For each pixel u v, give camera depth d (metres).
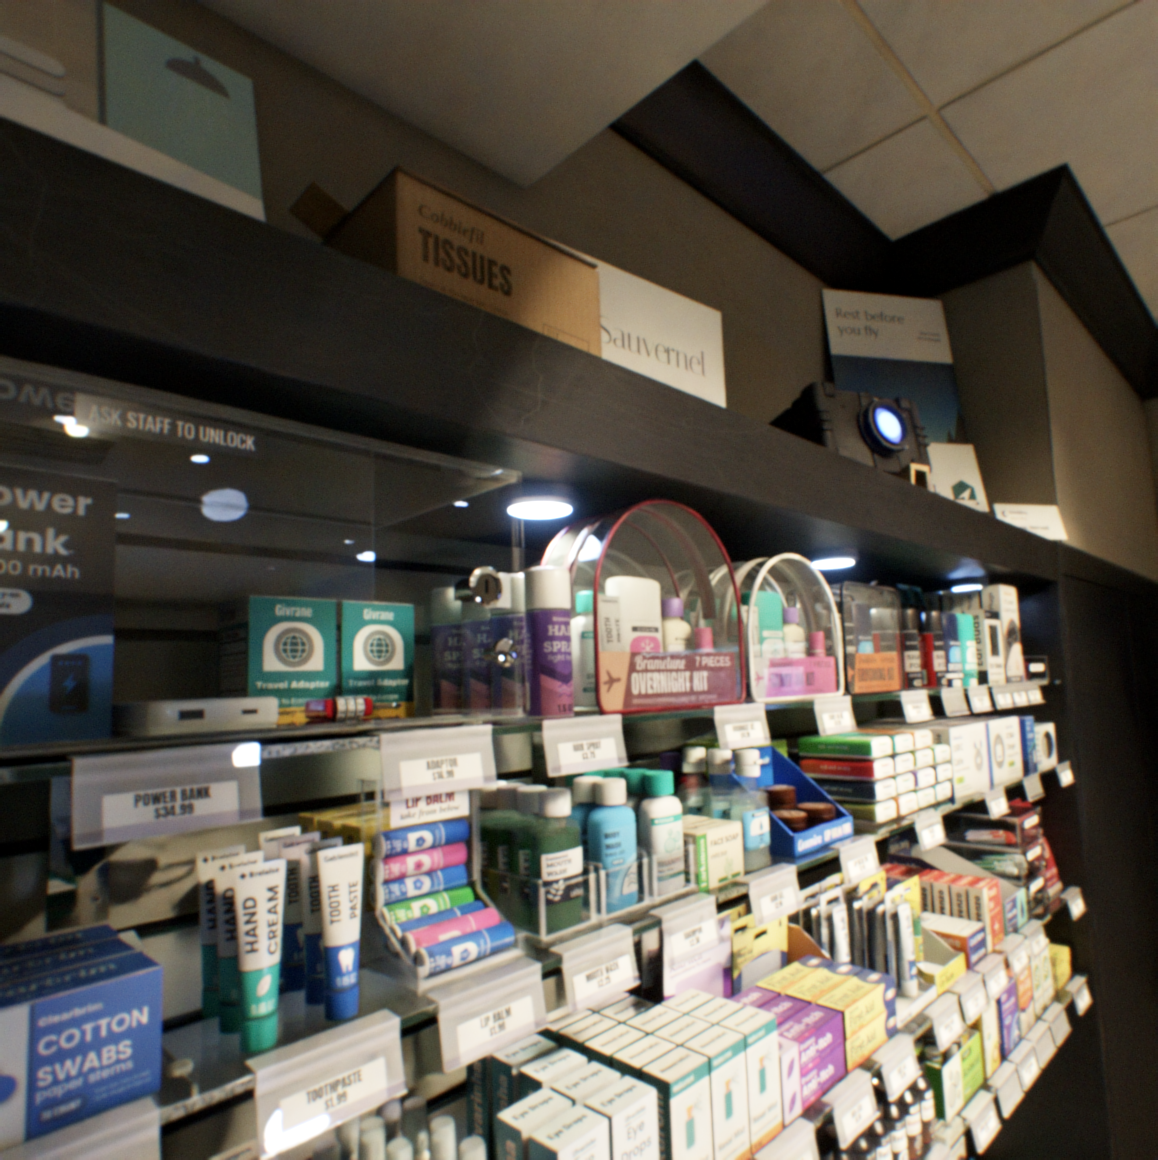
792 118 1.256
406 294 0.440
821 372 1.531
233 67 0.716
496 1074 0.628
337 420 0.448
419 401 0.440
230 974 0.398
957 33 1.099
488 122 0.861
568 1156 0.503
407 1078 0.723
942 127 1.296
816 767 0.927
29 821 0.535
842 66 1.152
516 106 0.838
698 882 0.626
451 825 0.522
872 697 0.848
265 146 0.731
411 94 0.816
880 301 1.590
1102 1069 1.348
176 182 0.425
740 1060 0.643
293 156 0.751
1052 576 1.407
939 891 1.133
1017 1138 1.439
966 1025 1.029
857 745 0.892
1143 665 1.970
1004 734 1.212
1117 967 1.485
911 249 1.609
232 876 0.406
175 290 0.349
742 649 0.700
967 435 1.587
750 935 0.902
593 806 0.589
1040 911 1.311
